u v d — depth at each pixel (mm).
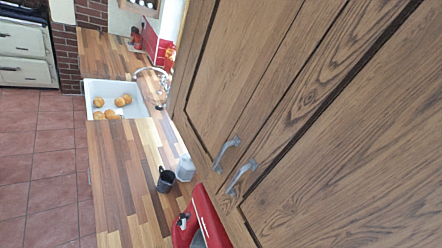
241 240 510
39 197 1539
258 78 427
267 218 439
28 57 2039
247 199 490
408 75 231
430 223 226
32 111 2078
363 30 257
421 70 222
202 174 674
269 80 392
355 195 288
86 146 2024
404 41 232
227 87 521
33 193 1543
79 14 1961
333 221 318
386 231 261
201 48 600
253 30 428
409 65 230
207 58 590
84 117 2288
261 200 450
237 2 463
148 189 1017
